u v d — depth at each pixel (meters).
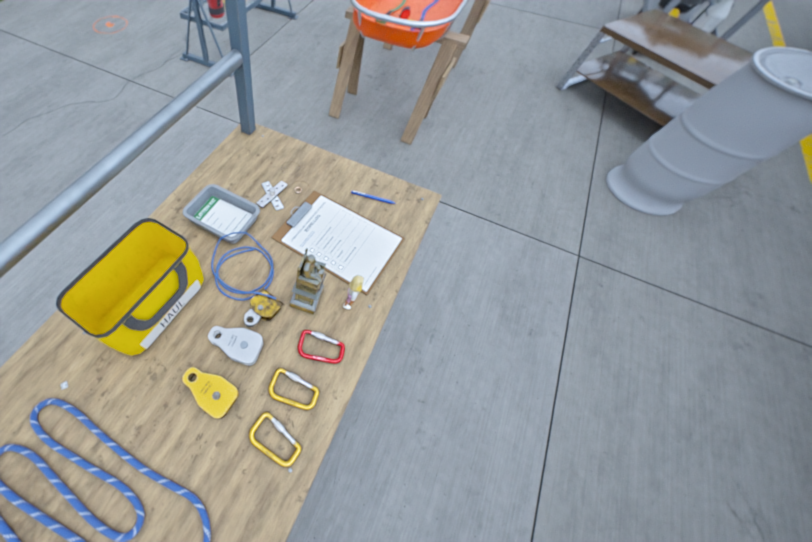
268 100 2.563
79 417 0.652
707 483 1.338
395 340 1.629
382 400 1.493
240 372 0.707
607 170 2.196
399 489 1.328
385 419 1.454
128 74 2.732
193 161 2.237
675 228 1.963
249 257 0.848
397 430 1.433
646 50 2.114
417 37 1.628
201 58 2.766
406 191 0.958
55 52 2.895
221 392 0.659
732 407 1.478
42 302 1.728
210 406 0.646
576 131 2.386
